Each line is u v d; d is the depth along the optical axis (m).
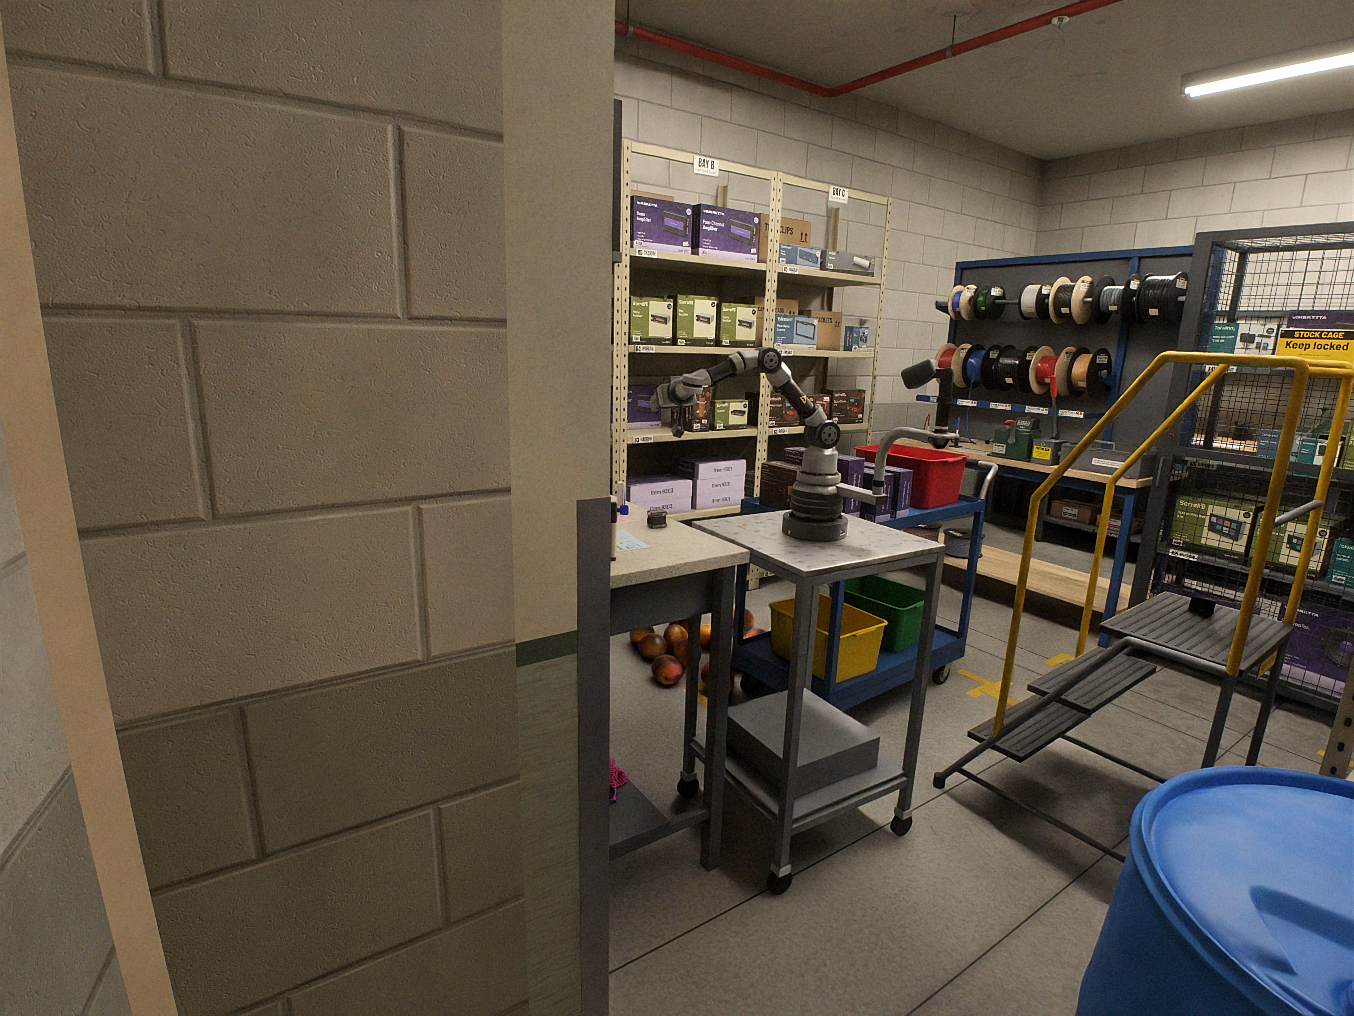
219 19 0.603
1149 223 5.055
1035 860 1.951
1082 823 2.111
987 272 4.275
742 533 1.885
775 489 2.548
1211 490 3.275
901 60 3.791
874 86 4.196
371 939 0.884
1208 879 0.670
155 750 0.700
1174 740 2.586
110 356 0.613
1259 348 2.822
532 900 1.018
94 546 0.636
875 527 1.992
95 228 0.588
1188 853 0.709
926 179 4.876
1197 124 4.531
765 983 1.549
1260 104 4.093
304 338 0.699
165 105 0.596
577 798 1.025
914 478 2.719
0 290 0.546
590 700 0.998
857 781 1.943
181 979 0.759
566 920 1.064
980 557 4.210
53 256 0.576
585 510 0.926
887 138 4.582
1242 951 0.593
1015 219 5.562
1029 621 3.731
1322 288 4.272
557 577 0.926
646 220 3.240
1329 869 0.669
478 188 0.763
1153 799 0.793
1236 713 2.792
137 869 0.707
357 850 0.848
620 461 3.398
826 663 2.428
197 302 0.642
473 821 0.933
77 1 0.547
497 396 0.827
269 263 0.668
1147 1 2.986
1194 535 3.022
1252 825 0.742
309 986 0.849
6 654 0.522
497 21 0.735
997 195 5.366
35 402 0.581
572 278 0.848
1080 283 3.592
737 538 1.835
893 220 4.776
